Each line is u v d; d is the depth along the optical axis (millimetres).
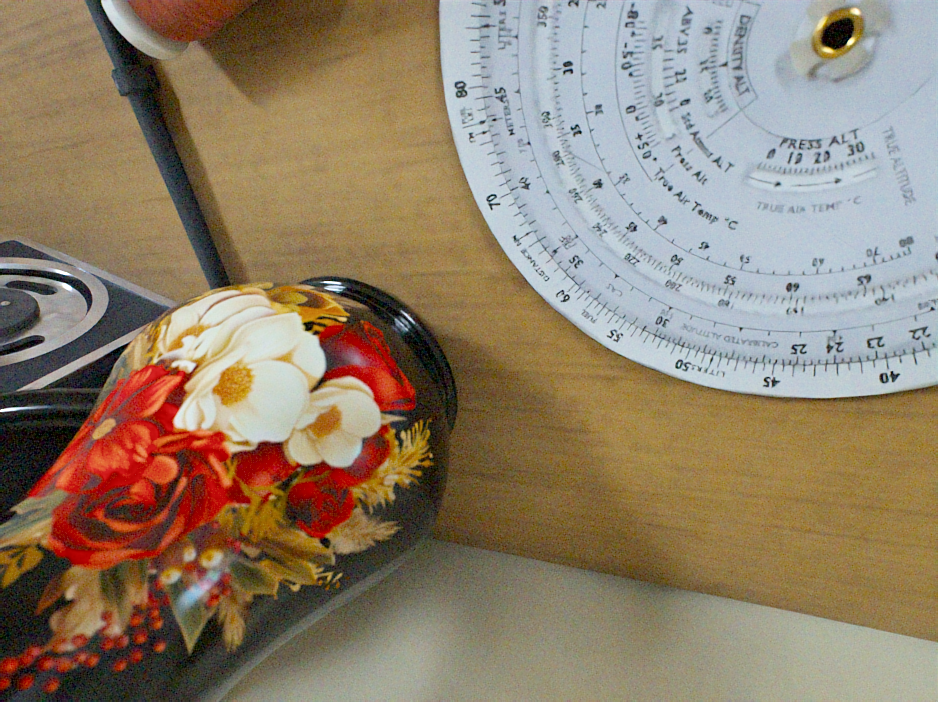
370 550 125
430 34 119
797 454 138
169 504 99
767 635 169
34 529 93
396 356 133
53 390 143
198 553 98
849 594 155
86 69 162
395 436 123
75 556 90
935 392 118
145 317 194
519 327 151
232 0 116
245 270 181
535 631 184
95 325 185
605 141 113
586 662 171
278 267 174
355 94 133
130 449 104
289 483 109
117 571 91
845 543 146
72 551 90
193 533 99
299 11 128
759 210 109
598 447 162
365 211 150
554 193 123
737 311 122
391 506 124
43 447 165
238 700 181
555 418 163
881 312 110
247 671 113
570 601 192
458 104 121
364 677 180
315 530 112
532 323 148
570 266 131
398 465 124
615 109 109
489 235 139
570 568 204
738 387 131
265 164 155
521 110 116
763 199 107
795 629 169
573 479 173
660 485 161
